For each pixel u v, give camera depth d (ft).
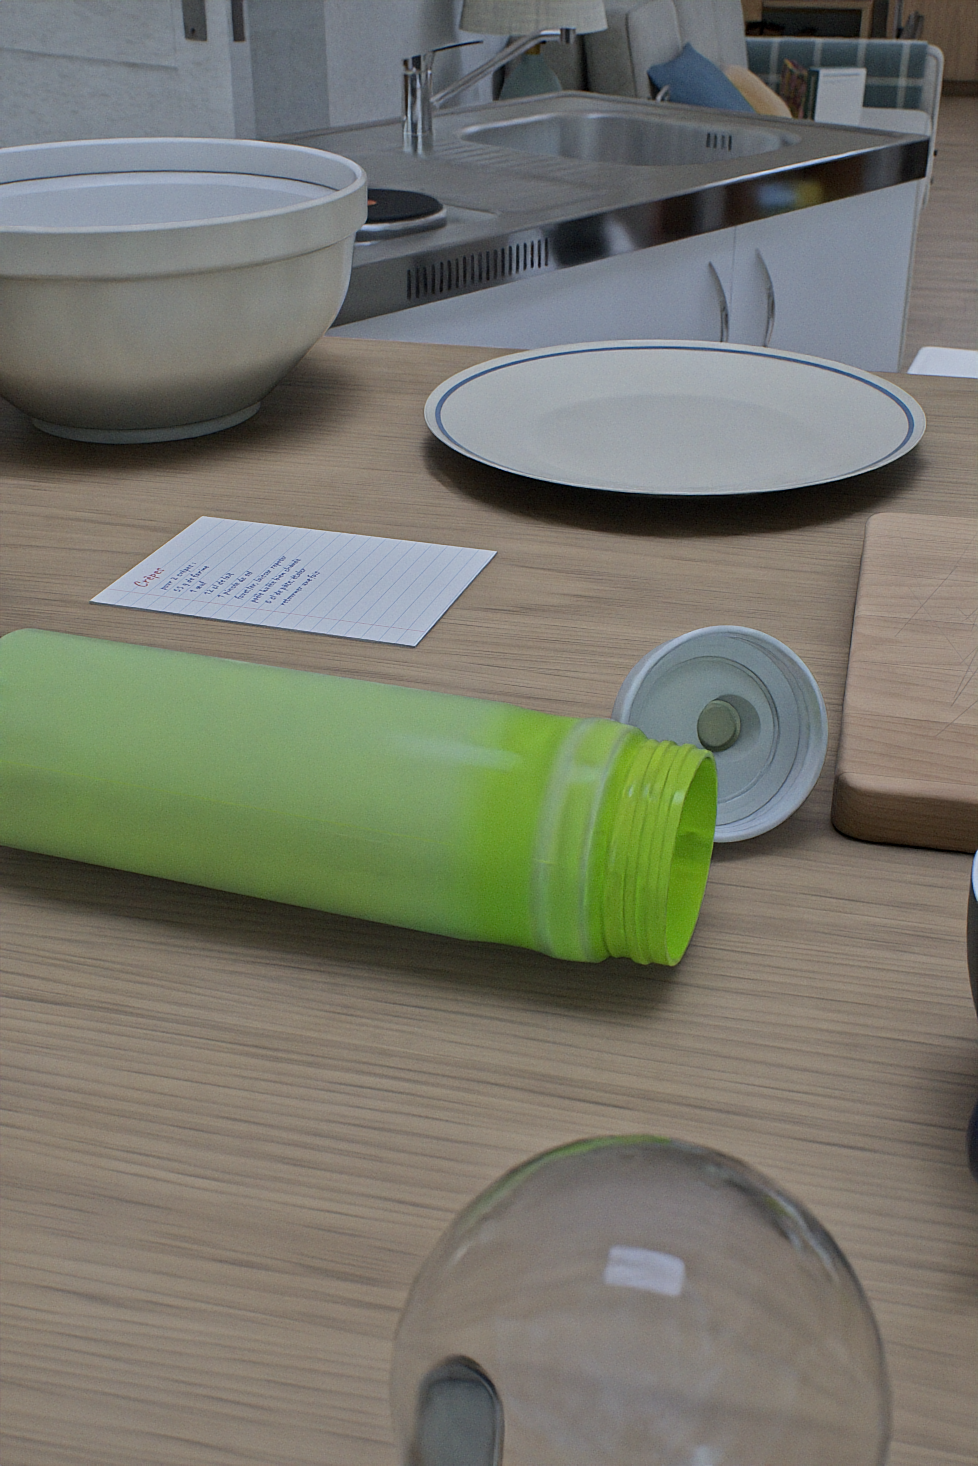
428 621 2.310
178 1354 1.212
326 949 1.646
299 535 2.592
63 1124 1.427
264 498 2.746
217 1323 1.237
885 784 1.778
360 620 2.314
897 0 20.887
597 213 5.563
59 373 2.784
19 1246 1.305
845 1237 1.308
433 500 2.733
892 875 1.755
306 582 2.431
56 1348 1.217
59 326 2.712
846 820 1.808
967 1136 1.196
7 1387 1.187
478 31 10.615
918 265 17.038
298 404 3.188
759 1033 1.528
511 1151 1.394
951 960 1.624
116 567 2.495
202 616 2.329
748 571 2.467
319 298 2.908
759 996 1.576
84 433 2.993
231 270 2.724
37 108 8.619
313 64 9.010
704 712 1.868
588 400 3.130
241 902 1.719
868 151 6.556
